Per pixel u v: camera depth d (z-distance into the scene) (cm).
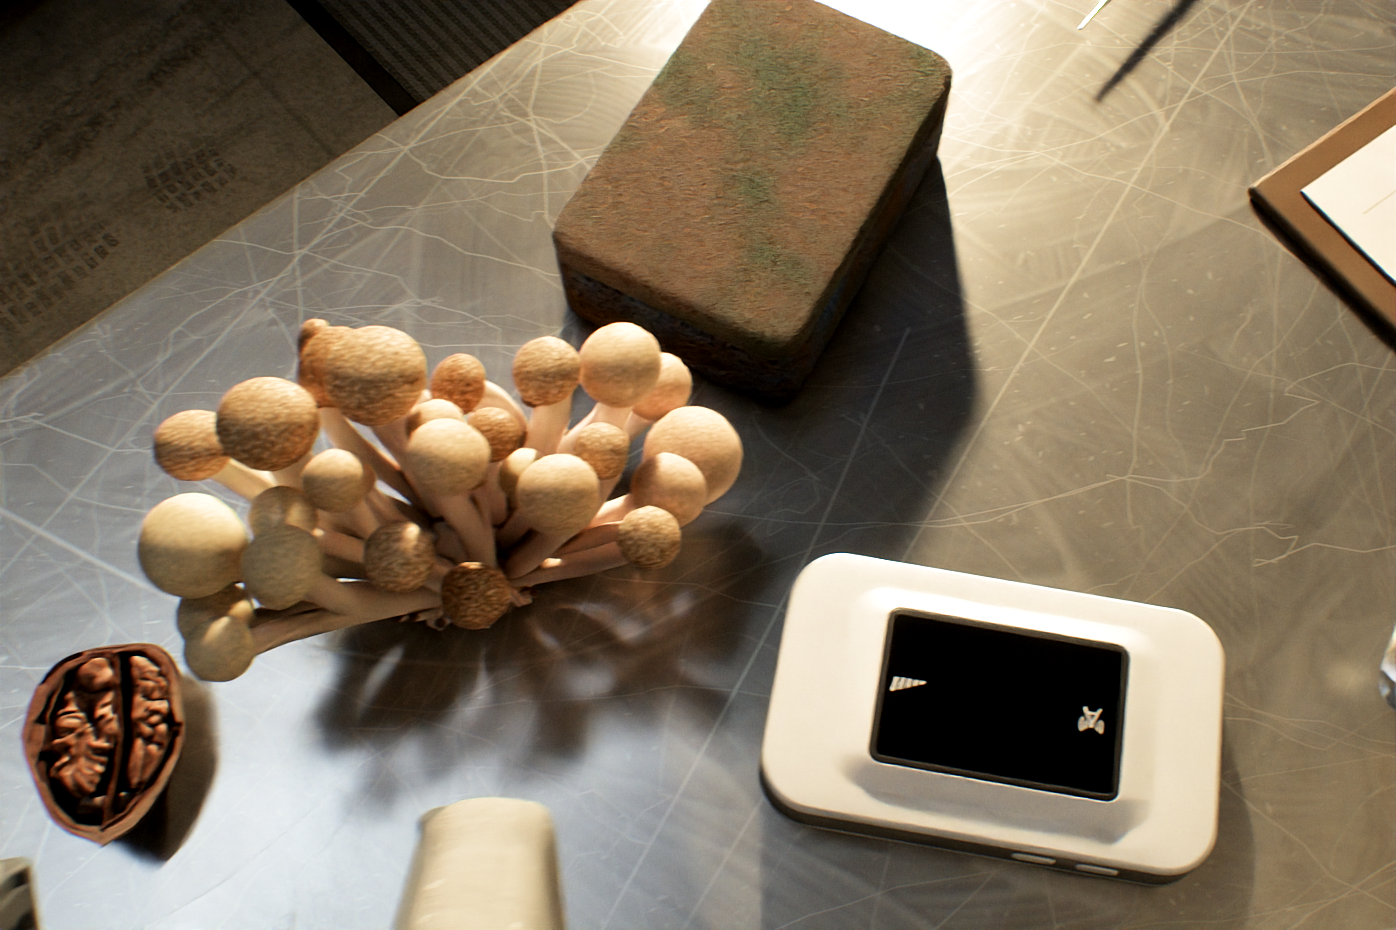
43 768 30.1
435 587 29.2
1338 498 35.9
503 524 32.8
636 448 35.4
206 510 26.6
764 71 36.4
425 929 12.2
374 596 29.0
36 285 134.1
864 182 35.2
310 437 26.1
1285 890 31.8
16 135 140.8
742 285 33.8
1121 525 35.3
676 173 35.0
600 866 31.3
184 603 27.8
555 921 14.2
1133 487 35.7
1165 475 35.9
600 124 39.4
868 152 35.6
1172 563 34.9
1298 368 37.4
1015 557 34.8
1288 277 38.5
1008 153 39.7
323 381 27.3
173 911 30.5
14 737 31.8
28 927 14.2
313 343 27.7
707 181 35.0
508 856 13.6
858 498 35.2
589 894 31.0
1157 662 32.3
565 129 39.3
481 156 38.8
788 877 31.4
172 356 35.8
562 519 26.9
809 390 36.4
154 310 36.3
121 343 35.9
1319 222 38.8
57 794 30.1
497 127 39.2
